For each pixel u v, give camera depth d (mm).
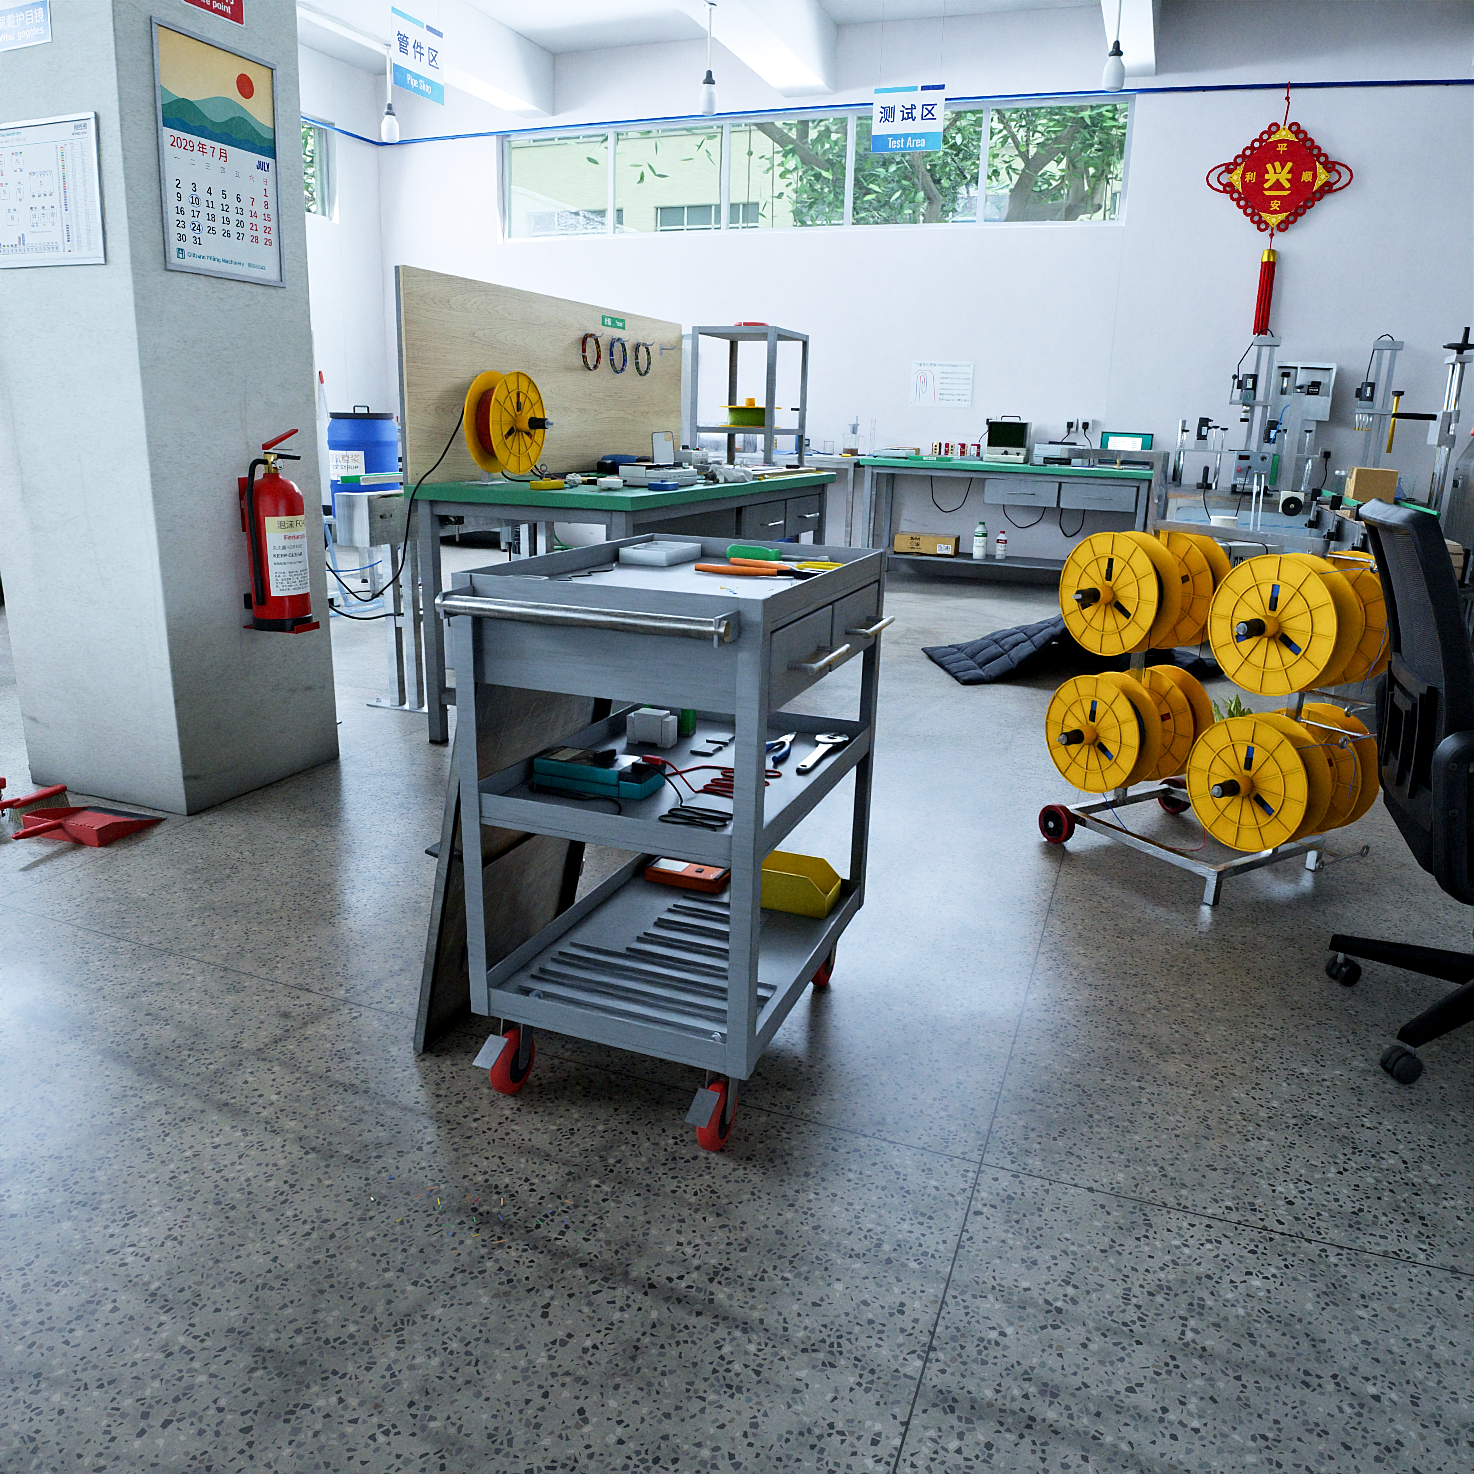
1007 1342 1226
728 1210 1432
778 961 1796
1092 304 6907
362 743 3408
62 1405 1089
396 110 8289
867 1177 1504
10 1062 1681
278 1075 1687
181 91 2428
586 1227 1392
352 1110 1610
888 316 7379
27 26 2326
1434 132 6011
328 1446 1066
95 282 2432
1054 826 2740
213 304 2611
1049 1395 1155
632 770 1625
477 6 6814
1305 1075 1764
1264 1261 1353
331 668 3184
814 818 2881
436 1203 1424
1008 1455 1083
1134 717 2608
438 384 3269
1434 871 1627
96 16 2255
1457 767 1551
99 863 2446
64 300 2479
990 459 7012
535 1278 1303
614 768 1631
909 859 2627
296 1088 1657
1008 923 2300
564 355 3921
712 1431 1104
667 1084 1706
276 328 2812
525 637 1475
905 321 7348
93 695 2766
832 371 7608
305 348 2918
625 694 1442
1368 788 2423
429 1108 1623
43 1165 1452
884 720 3855
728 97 7385
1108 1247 1378
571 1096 1667
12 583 2777
